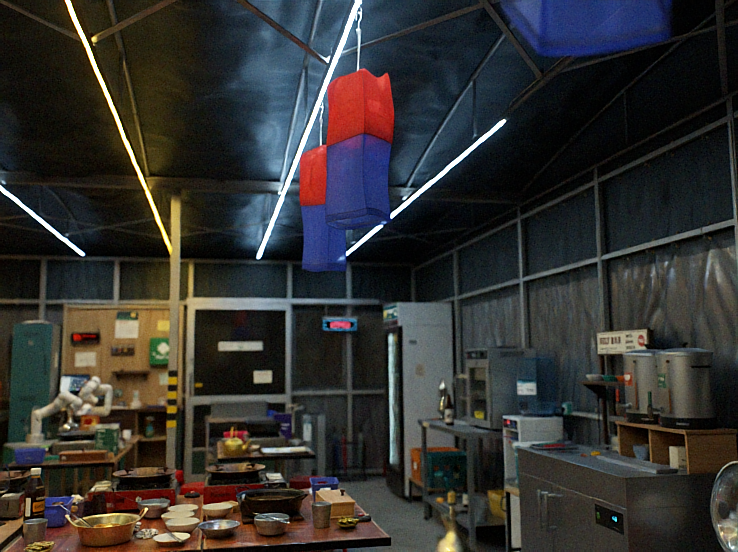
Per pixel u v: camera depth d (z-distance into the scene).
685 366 3.310
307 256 3.205
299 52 3.806
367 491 7.568
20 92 3.898
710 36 3.625
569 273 5.029
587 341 4.807
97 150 4.599
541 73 3.184
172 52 3.603
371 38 3.513
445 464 6.374
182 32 3.446
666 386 3.363
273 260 8.580
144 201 6.735
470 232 6.907
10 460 7.330
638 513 3.121
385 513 6.464
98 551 2.405
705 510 3.189
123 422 7.510
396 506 6.770
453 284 7.523
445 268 7.774
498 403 5.221
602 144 4.643
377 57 3.700
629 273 4.313
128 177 5.093
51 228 6.446
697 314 3.708
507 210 6.006
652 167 4.078
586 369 4.817
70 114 4.166
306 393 8.483
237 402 6.177
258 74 3.886
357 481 8.207
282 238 8.067
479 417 5.409
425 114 4.374
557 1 1.025
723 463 3.246
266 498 3.041
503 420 5.105
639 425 3.565
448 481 6.367
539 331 5.501
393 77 3.890
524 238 5.727
